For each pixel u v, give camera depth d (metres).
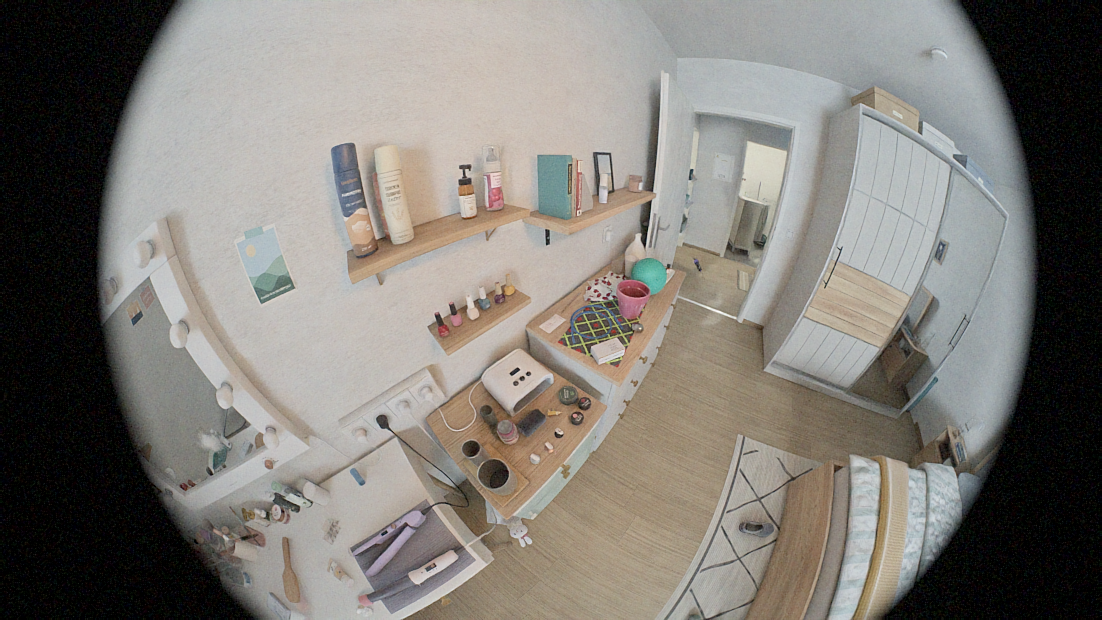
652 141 1.450
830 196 0.946
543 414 0.607
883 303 0.627
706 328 2.002
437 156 0.456
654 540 0.582
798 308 1.207
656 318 0.932
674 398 1.382
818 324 1.071
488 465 0.427
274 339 0.218
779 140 2.186
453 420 0.598
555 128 0.722
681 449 1.039
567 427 0.614
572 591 0.370
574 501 0.824
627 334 0.851
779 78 1.007
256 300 0.182
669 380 1.527
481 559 0.240
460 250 0.594
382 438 0.472
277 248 0.215
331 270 0.326
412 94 0.348
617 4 0.689
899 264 0.493
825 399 0.987
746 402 1.231
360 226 0.298
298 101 0.166
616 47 0.809
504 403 0.625
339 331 0.358
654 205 1.322
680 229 2.366
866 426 0.554
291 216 0.231
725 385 1.406
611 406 0.776
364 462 0.379
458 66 0.395
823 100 0.822
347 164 0.248
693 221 3.608
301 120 0.188
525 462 0.506
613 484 0.903
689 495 0.771
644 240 1.887
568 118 0.753
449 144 0.468
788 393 1.182
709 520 0.605
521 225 0.752
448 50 0.356
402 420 0.534
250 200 0.146
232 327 0.125
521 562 0.503
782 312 1.506
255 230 0.167
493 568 0.451
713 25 0.820
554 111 0.690
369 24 0.194
